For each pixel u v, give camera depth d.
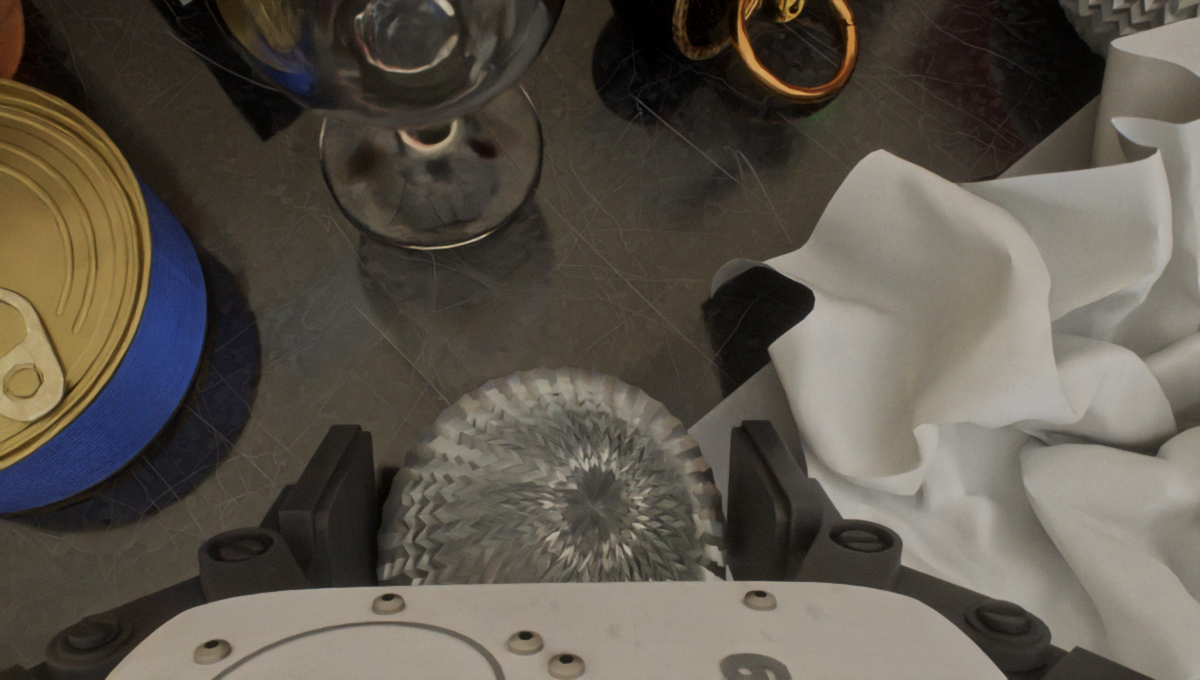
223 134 0.224
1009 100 0.236
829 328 0.173
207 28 0.232
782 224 0.224
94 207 0.181
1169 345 0.191
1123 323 0.207
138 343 0.175
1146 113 0.198
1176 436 0.187
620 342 0.214
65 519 0.197
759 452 0.165
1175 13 0.209
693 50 0.219
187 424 0.204
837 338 0.177
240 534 0.140
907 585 0.135
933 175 0.186
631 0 0.211
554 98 0.231
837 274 0.214
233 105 0.226
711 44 0.226
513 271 0.217
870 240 0.201
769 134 0.230
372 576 0.178
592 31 0.236
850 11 0.235
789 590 0.111
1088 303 0.181
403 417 0.207
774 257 0.221
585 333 0.214
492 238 0.219
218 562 0.131
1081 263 0.187
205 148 0.223
